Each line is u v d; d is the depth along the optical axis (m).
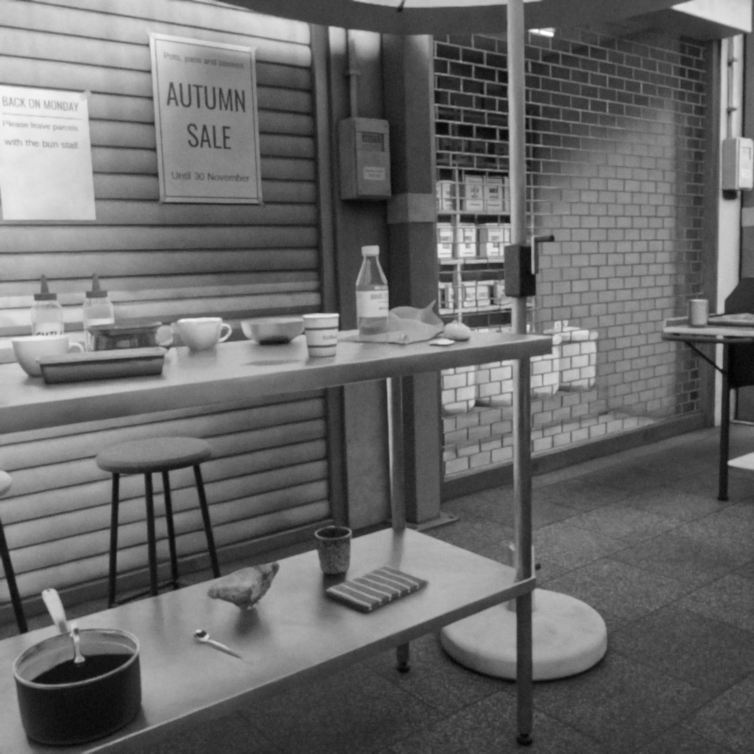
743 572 2.853
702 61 5.041
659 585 2.771
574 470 4.315
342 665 1.510
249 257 3.102
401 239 3.348
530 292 2.231
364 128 3.180
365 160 3.197
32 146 2.578
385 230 3.430
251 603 1.702
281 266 3.197
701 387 5.241
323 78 3.201
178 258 2.924
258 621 1.655
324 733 1.962
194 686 1.402
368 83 3.308
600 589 2.758
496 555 3.114
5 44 2.502
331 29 3.175
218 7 2.947
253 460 3.192
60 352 1.371
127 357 1.311
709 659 2.249
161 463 1.999
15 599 1.910
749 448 4.653
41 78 2.578
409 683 2.184
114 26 2.706
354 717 2.028
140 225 2.839
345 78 3.236
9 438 2.617
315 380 1.382
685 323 3.394
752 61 5.033
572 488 3.980
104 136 2.719
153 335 1.460
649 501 3.723
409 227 3.306
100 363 1.296
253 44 3.032
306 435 3.338
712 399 5.252
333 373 1.404
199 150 2.934
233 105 3.001
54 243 2.650
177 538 3.026
